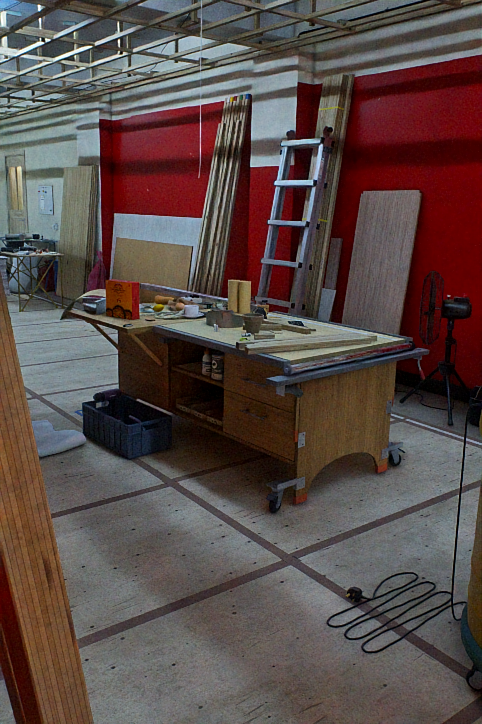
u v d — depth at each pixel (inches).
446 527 118.07
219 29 212.17
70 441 149.62
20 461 13.98
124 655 82.94
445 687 78.73
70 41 219.75
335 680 79.45
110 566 102.97
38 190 431.34
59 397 189.62
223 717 73.34
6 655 20.39
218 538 112.32
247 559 105.93
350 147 218.09
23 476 14.08
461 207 188.15
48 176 417.14
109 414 161.44
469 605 80.41
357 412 131.66
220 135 264.46
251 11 182.12
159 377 154.45
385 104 204.89
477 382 190.68
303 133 229.81
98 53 310.82
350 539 113.03
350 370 123.91
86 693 16.14
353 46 212.16
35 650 15.06
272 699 76.17
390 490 132.87
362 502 127.21
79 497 126.48
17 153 452.79
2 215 493.22
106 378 210.89
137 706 74.64
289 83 227.01
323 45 222.22
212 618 90.72
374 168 211.21
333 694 77.18
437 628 89.71
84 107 351.01
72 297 369.53
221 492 130.13
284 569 103.29
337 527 117.13
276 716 73.67
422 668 81.87
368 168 213.14
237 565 104.11
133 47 296.89
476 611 77.44
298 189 233.26
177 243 304.75
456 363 195.53
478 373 190.08
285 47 222.80
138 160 327.11
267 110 237.47
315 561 105.81
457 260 191.19
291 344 123.45
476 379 190.83
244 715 73.70
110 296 154.66
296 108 225.94
